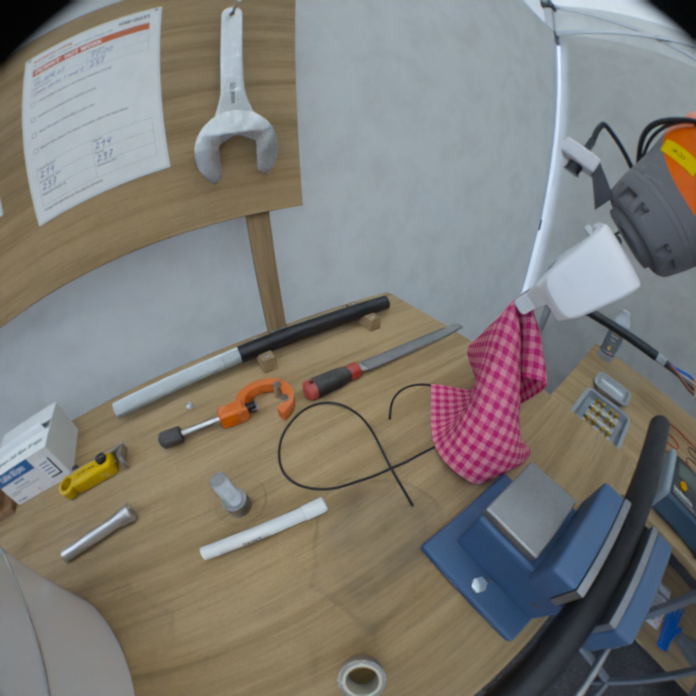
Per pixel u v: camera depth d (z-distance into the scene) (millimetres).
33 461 238
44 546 201
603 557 132
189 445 358
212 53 176
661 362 529
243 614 210
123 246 297
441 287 911
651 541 128
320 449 360
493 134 616
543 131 690
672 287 633
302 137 410
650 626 438
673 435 514
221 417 364
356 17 243
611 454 329
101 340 408
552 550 168
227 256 485
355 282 705
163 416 397
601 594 116
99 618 157
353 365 444
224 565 245
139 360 484
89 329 380
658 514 368
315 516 286
